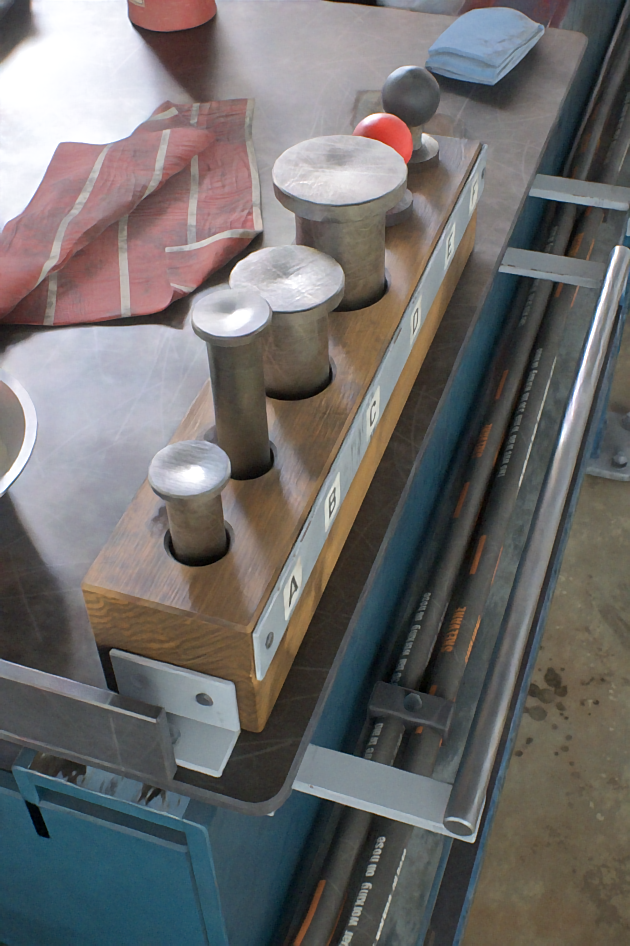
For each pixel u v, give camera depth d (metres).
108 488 0.658
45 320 0.765
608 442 2.069
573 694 1.724
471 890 1.175
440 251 0.683
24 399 0.653
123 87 0.989
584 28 1.241
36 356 0.742
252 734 0.544
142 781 0.536
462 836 0.563
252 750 0.538
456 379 0.929
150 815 0.534
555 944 1.467
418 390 0.708
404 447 0.674
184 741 0.538
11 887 0.662
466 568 0.914
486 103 0.951
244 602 0.497
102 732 0.516
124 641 0.525
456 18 1.061
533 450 1.004
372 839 0.758
